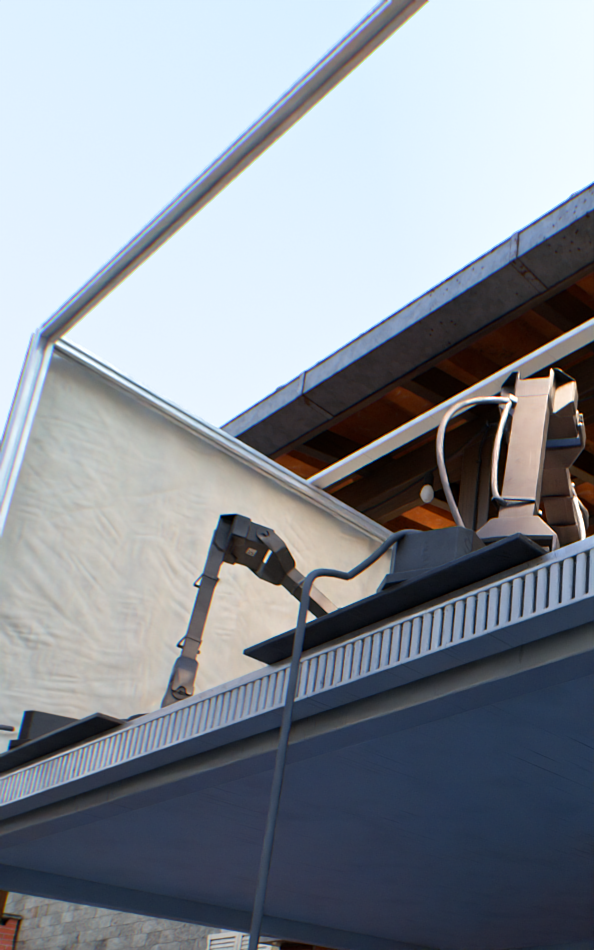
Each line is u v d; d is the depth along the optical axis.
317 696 0.879
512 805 1.253
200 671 2.105
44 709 1.825
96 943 9.773
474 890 1.751
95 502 1.985
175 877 1.723
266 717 0.931
